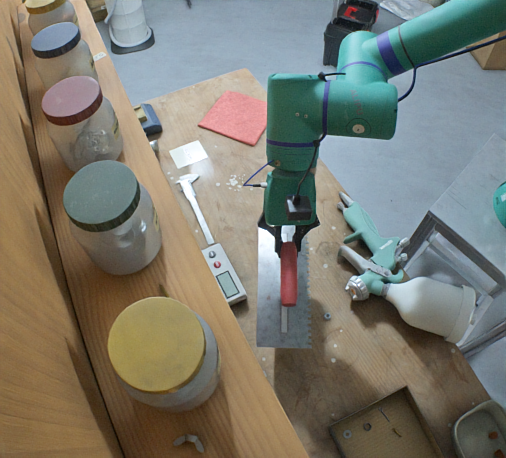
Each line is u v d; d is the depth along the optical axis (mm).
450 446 707
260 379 351
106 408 339
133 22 2690
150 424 329
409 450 711
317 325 888
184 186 1116
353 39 747
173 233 442
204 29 2967
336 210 1062
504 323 1000
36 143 531
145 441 320
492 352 1538
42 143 530
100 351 369
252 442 319
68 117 415
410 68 691
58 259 422
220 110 1278
